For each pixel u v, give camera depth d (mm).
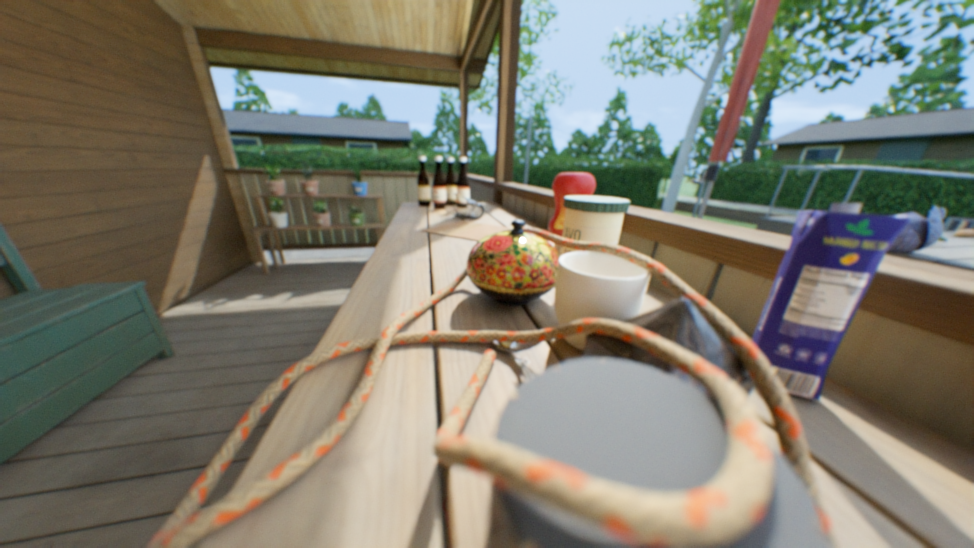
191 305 2101
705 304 216
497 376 263
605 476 104
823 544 86
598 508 80
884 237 201
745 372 189
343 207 3020
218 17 2207
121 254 1739
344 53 2537
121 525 836
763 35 1910
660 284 526
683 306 196
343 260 3172
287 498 163
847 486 182
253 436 1116
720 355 186
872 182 5577
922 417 249
